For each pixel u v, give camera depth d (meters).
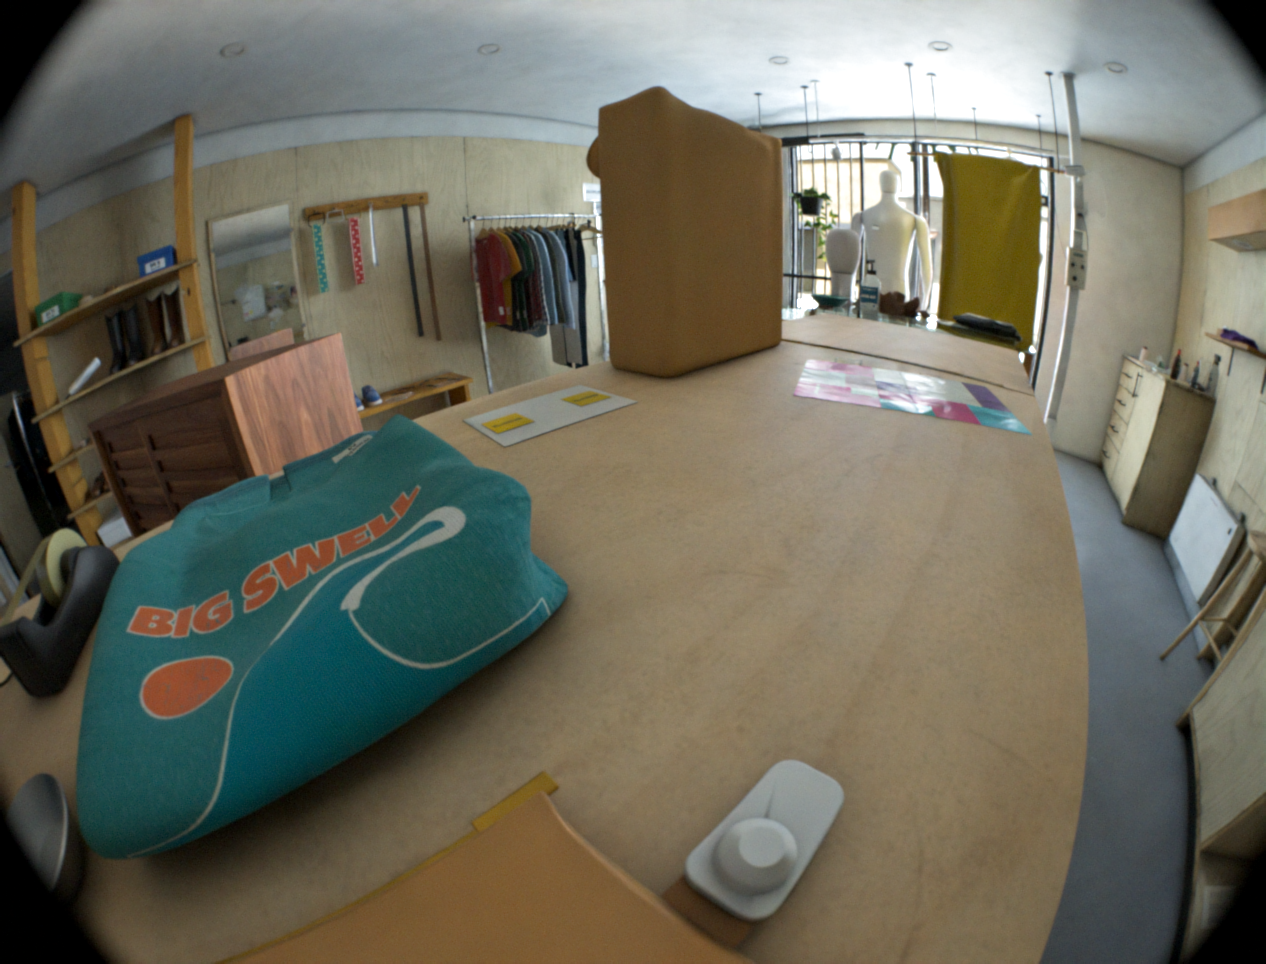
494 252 2.494
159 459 0.641
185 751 0.066
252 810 0.070
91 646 0.112
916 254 2.789
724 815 0.109
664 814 0.111
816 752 0.126
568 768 0.126
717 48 1.683
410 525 0.189
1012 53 0.940
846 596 0.196
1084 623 0.144
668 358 0.543
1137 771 0.491
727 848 0.082
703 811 0.111
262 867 0.065
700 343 0.581
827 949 0.062
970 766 0.104
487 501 0.168
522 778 0.122
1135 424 1.528
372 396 2.323
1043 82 1.041
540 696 0.155
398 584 0.136
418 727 0.136
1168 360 1.518
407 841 0.093
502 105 2.336
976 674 0.140
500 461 0.353
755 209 0.583
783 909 0.077
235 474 0.655
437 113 2.164
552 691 0.157
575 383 0.559
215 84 0.770
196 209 1.276
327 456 0.357
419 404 2.870
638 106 0.418
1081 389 2.159
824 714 0.140
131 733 0.057
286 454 0.744
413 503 0.210
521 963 0.055
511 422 0.431
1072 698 0.112
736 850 0.079
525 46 1.542
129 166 0.790
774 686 0.155
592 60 1.817
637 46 1.672
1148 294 1.500
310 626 0.118
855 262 1.396
